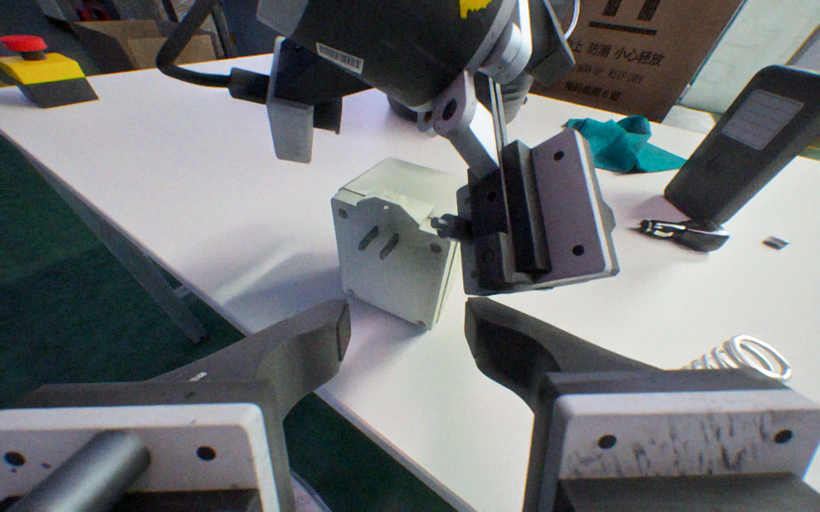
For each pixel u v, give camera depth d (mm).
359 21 68
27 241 1222
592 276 74
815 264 298
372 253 173
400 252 162
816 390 195
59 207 1395
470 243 104
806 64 709
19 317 975
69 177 305
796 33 3081
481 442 157
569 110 633
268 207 295
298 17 68
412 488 729
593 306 233
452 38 75
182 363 908
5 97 443
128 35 1790
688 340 217
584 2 690
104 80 535
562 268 77
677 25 631
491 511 137
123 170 323
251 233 264
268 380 52
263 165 355
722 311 241
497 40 79
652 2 633
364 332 200
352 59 79
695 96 3740
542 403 52
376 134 452
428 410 167
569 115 606
